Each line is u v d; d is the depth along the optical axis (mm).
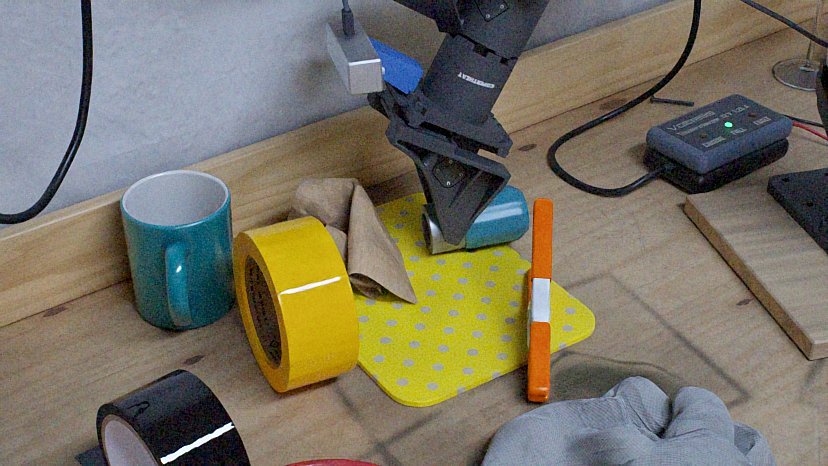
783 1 1391
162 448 715
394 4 1074
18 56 882
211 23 968
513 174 1147
